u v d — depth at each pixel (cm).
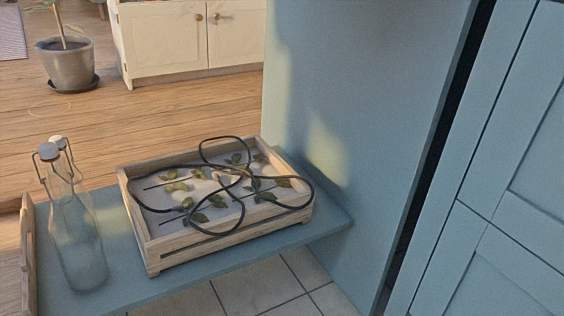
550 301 50.4
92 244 72.2
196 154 87.7
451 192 60.5
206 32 184.8
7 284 63.1
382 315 89.3
